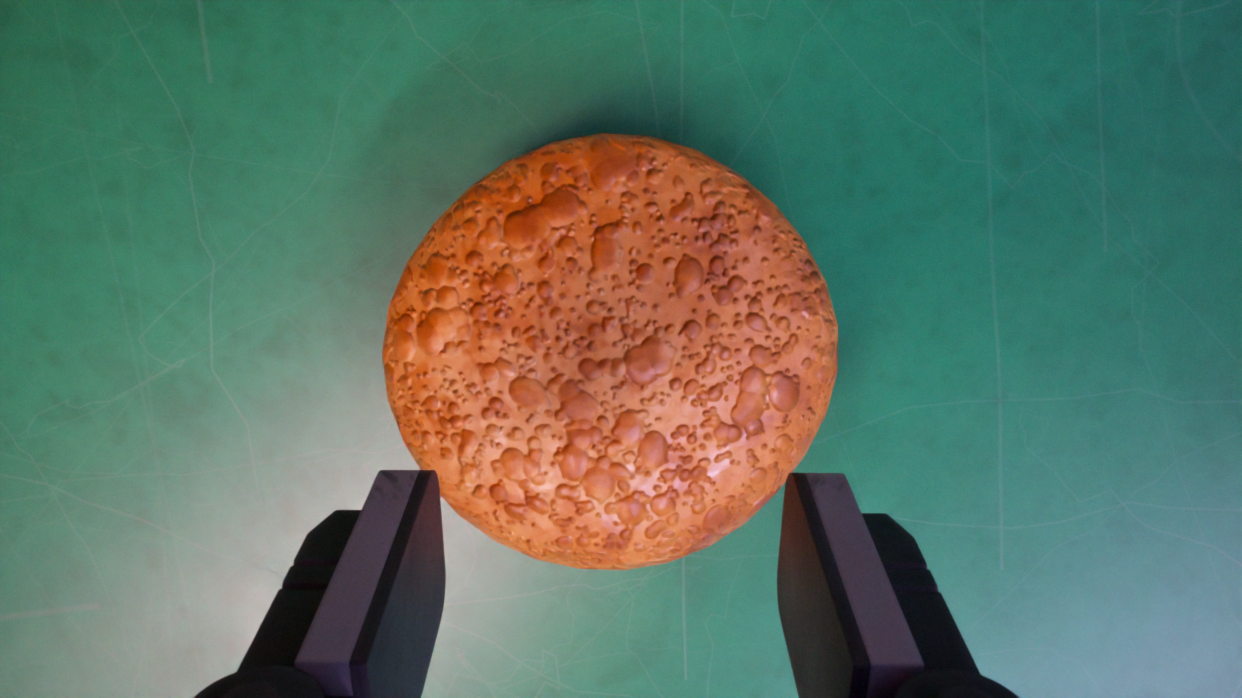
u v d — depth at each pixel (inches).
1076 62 7.33
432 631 4.73
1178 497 7.79
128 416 7.82
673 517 6.41
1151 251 7.52
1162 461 7.75
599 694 8.09
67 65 7.45
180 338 7.73
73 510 7.94
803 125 7.43
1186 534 7.83
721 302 6.15
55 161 7.55
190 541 7.96
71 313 7.71
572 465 6.22
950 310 7.60
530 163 6.42
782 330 6.27
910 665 3.49
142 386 7.79
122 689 8.15
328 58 7.41
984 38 7.32
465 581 7.97
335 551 4.33
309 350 7.72
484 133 7.47
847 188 7.49
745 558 7.91
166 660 8.11
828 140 7.44
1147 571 7.87
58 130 7.51
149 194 7.57
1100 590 7.90
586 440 6.19
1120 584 7.89
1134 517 7.81
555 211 6.22
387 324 6.63
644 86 7.40
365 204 7.56
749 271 6.23
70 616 8.07
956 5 7.29
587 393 6.14
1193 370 7.64
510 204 6.31
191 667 8.11
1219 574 7.87
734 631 8.00
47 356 7.76
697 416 6.20
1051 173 7.45
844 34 7.33
